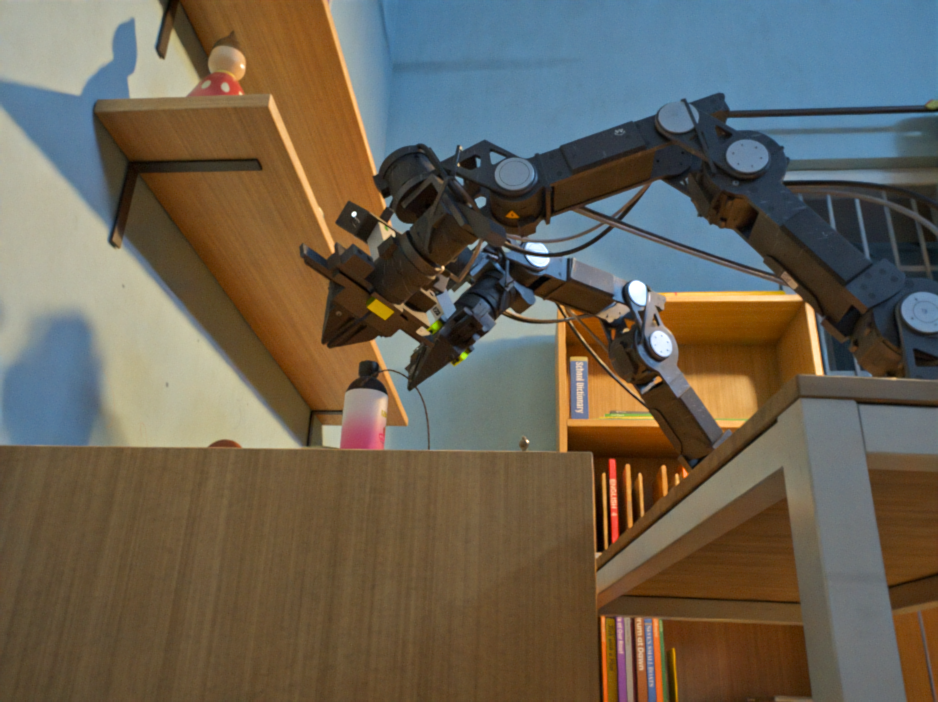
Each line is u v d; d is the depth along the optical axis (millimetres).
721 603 1334
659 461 2221
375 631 562
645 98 2730
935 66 2677
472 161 866
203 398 1226
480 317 974
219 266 1227
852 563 452
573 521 580
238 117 910
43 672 571
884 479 649
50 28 834
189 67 1173
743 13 2841
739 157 808
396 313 886
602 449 2169
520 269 1135
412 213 890
